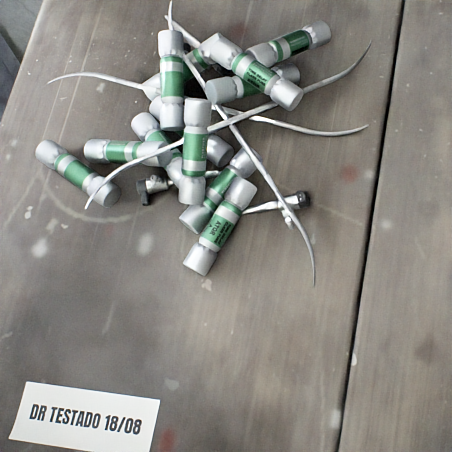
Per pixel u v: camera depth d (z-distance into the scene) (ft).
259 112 1.343
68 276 1.336
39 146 1.390
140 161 1.279
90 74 1.406
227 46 1.322
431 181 1.328
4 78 3.293
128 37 1.515
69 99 1.475
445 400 1.187
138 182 1.357
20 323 1.312
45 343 1.294
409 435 1.174
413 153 1.352
